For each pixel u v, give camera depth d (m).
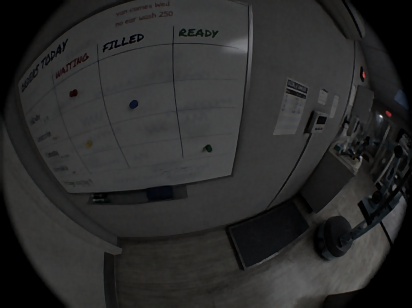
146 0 0.113
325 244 0.625
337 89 0.463
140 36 0.189
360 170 1.645
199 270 0.802
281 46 0.285
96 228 0.634
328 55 0.297
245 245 0.972
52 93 0.141
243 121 0.434
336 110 0.597
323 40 0.238
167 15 0.169
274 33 0.249
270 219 1.191
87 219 0.567
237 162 0.589
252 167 0.650
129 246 0.907
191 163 0.496
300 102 0.463
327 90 0.452
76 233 0.389
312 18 0.162
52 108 0.167
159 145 0.409
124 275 0.601
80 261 0.290
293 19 0.195
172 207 0.694
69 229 0.346
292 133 0.580
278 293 0.462
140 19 0.153
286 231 1.021
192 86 0.322
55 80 0.125
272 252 0.853
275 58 0.317
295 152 0.708
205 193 0.680
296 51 0.297
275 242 0.942
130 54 0.212
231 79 0.333
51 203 0.252
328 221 0.806
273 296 0.450
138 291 0.496
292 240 0.907
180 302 0.487
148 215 0.701
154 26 0.182
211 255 0.942
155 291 0.547
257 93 0.396
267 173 0.743
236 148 0.509
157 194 0.476
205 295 0.571
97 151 0.342
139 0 0.105
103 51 0.171
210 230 1.162
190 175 0.536
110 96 0.261
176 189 0.544
